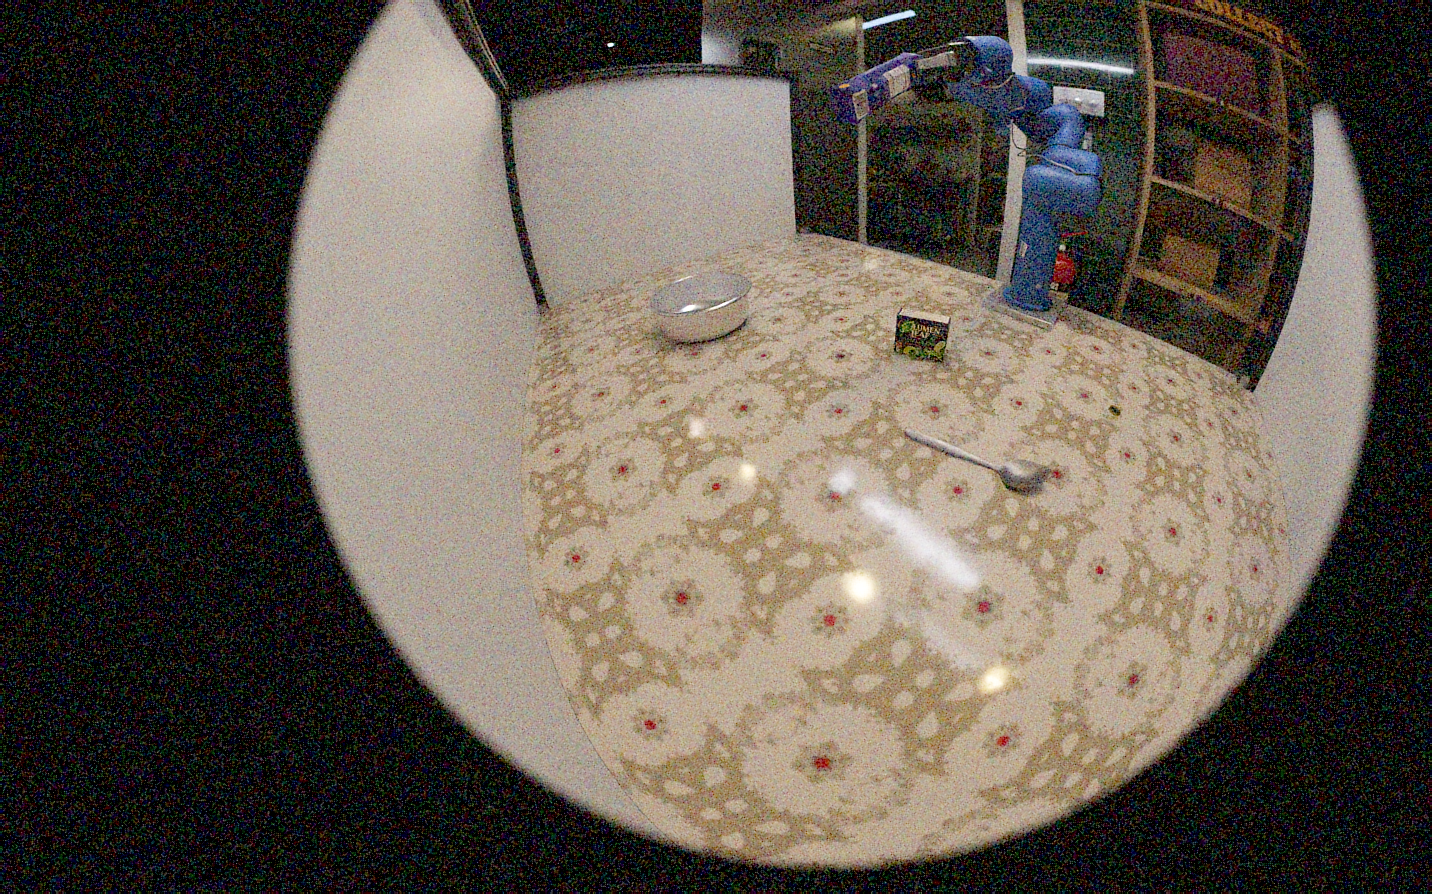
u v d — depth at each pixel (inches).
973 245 165.79
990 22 83.19
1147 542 7.04
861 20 55.53
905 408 16.59
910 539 10.09
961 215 157.00
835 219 70.17
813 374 19.52
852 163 67.91
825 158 62.27
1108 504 9.41
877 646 6.58
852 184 70.14
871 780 2.26
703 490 12.07
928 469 12.98
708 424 15.69
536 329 25.35
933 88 192.42
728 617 7.36
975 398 16.88
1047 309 24.64
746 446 14.46
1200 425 11.13
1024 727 2.86
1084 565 7.45
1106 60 25.82
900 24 99.52
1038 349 20.80
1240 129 13.86
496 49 43.88
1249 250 19.51
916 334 20.07
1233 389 12.46
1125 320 85.63
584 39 72.84
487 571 4.15
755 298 29.99
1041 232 22.29
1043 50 32.30
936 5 78.12
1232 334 23.19
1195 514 6.79
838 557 9.62
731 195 44.02
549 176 25.81
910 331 20.17
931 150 146.14
